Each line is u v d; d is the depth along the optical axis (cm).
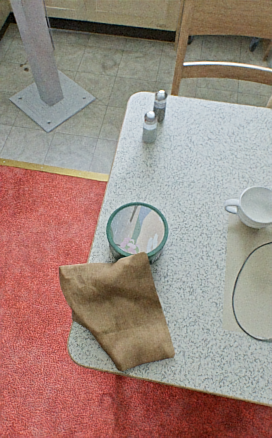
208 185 79.7
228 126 87.8
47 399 124.5
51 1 197.8
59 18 212.5
